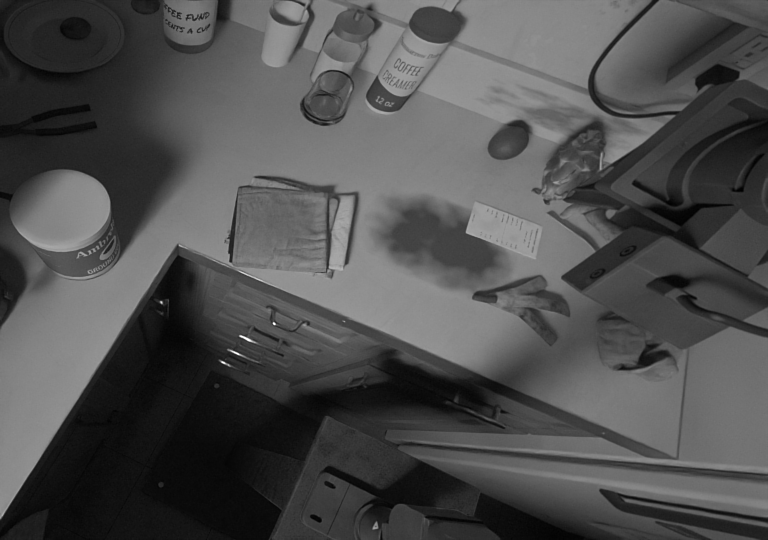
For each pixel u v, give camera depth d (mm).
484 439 988
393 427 1255
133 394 1338
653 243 205
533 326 621
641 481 637
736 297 202
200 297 958
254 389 1478
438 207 703
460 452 1042
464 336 624
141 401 1437
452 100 782
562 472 764
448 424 974
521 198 722
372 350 799
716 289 203
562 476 762
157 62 773
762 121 211
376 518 458
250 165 706
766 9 277
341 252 637
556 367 617
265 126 738
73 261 538
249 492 1349
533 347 626
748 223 200
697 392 629
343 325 654
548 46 657
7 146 685
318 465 517
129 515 1313
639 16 557
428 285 650
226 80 769
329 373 1036
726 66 558
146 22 807
